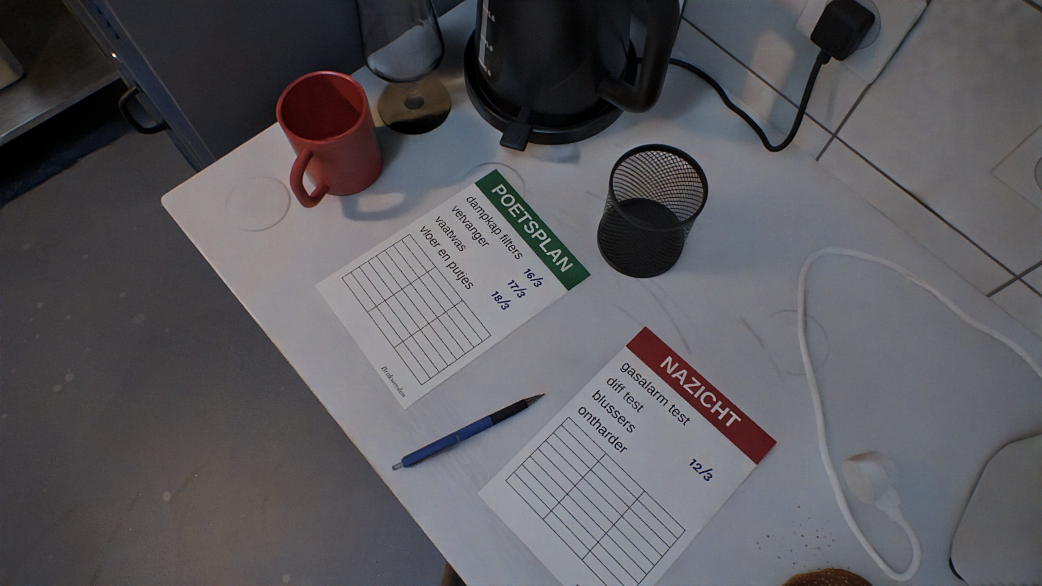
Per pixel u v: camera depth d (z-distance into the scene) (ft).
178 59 2.071
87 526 4.198
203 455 4.368
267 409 4.485
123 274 4.850
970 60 1.697
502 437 1.928
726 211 2.216
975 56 1.682
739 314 2.078
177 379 4.558
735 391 1.985
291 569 4.112
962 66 1.722
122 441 4.398
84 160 5.213
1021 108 1.676
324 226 2.183
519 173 2.266
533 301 2.085
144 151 5.249
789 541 1.828
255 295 2.089
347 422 1.941
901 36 1.764
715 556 1.811
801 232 2.189
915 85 1.852
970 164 1.875
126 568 4.108
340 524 4.212
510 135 2.162
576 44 1.983
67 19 4.892
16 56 4.759
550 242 2.163
